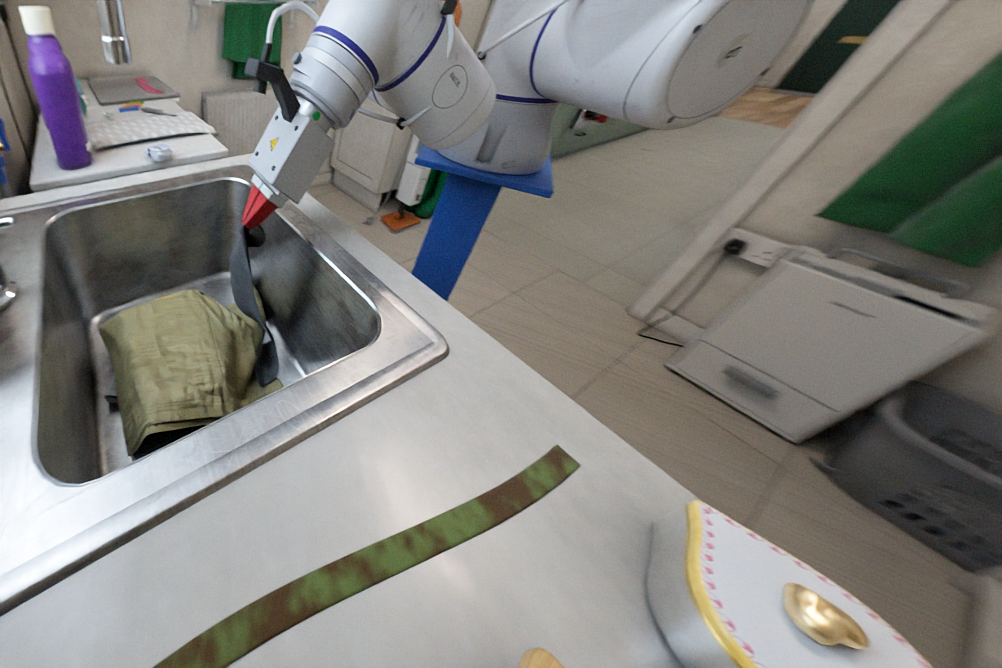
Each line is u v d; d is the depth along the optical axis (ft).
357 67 1.175
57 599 0.619
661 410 4.163
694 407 4.196
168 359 1.482
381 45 1.160
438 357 1.030
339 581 0.639
